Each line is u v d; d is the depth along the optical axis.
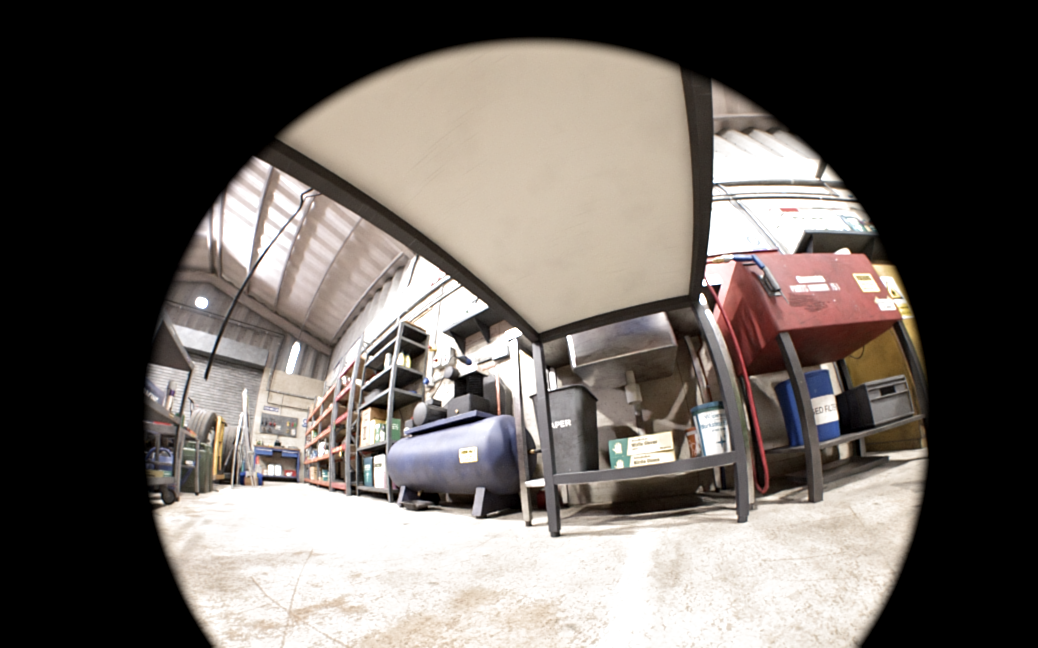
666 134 0.146
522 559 0.542
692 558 0.374
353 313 4.619
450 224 0.355
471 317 1.727
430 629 0.232
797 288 0.389
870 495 0.186
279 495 1.400
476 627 0.251
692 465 0.558
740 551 0.322
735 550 0.335
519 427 0.980
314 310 4.146
